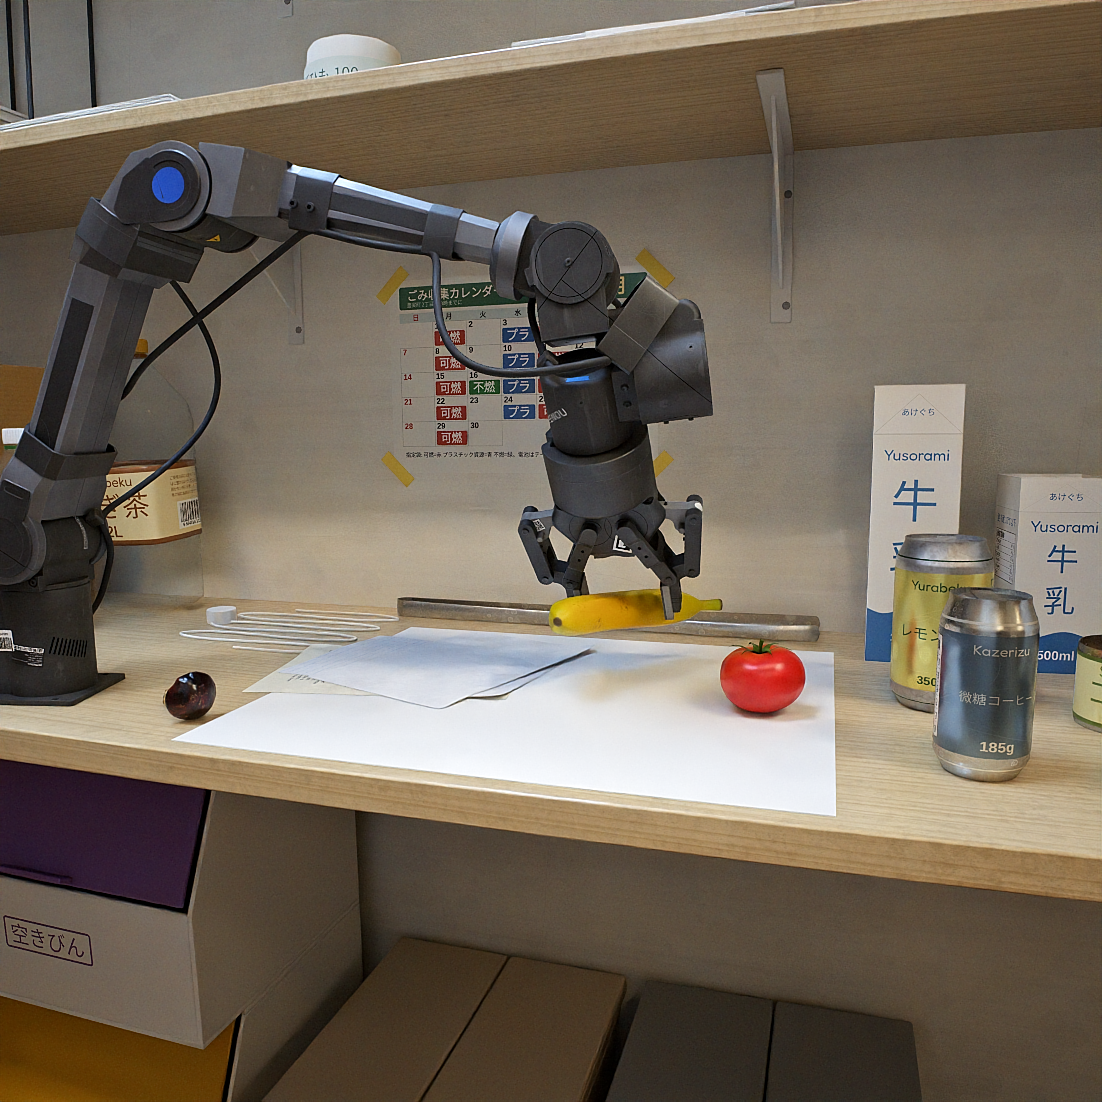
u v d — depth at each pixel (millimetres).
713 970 967
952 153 792
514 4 891
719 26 596
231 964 804
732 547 899
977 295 802
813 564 878
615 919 994
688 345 553
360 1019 903
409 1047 861
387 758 542
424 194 946
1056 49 597
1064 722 595
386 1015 910
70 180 889
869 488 853
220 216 576
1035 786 488
